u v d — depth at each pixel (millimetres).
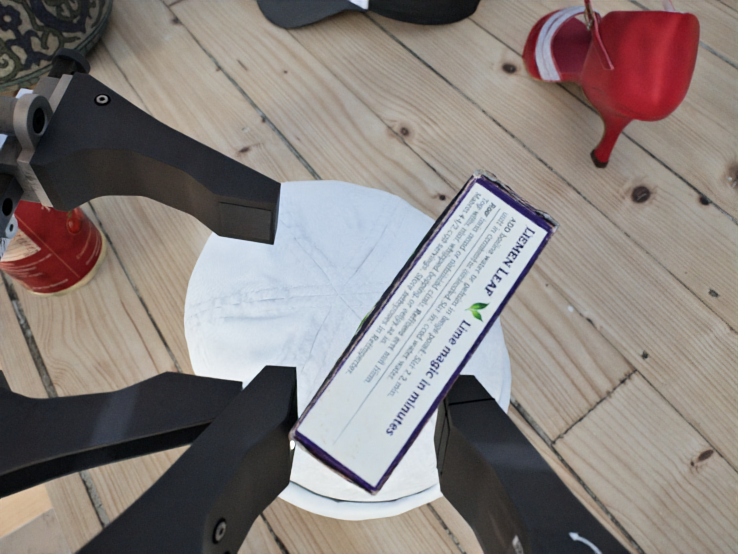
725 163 425
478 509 125
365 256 255
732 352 344
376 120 462
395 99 474
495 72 488
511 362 347
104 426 124
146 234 410
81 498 314
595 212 405
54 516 565
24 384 352
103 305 380
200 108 478
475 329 131
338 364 128
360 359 128
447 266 133
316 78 492
